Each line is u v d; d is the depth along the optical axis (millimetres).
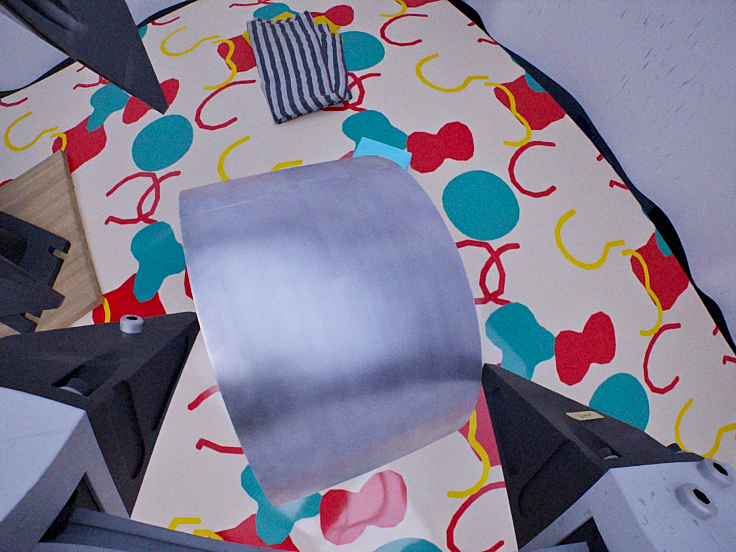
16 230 382
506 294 408
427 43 518
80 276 378
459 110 480
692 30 295
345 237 110
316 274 104
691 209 403
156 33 522
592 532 61
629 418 368
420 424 120
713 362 388
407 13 540
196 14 536
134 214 422
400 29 526
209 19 531
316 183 124
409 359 109
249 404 92
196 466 343
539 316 402
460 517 337
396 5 546
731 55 276
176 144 453
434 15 542
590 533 61
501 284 411
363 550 324
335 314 102
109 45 102
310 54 478
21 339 60
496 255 421
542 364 386
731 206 347
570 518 66
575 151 470
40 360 56
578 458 72
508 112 484
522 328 397
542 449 84
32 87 488
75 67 501
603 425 86
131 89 113
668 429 363
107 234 413
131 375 63
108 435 54
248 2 544
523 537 79
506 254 422
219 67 495
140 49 109
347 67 497
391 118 471
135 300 391
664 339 397
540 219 437
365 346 104
